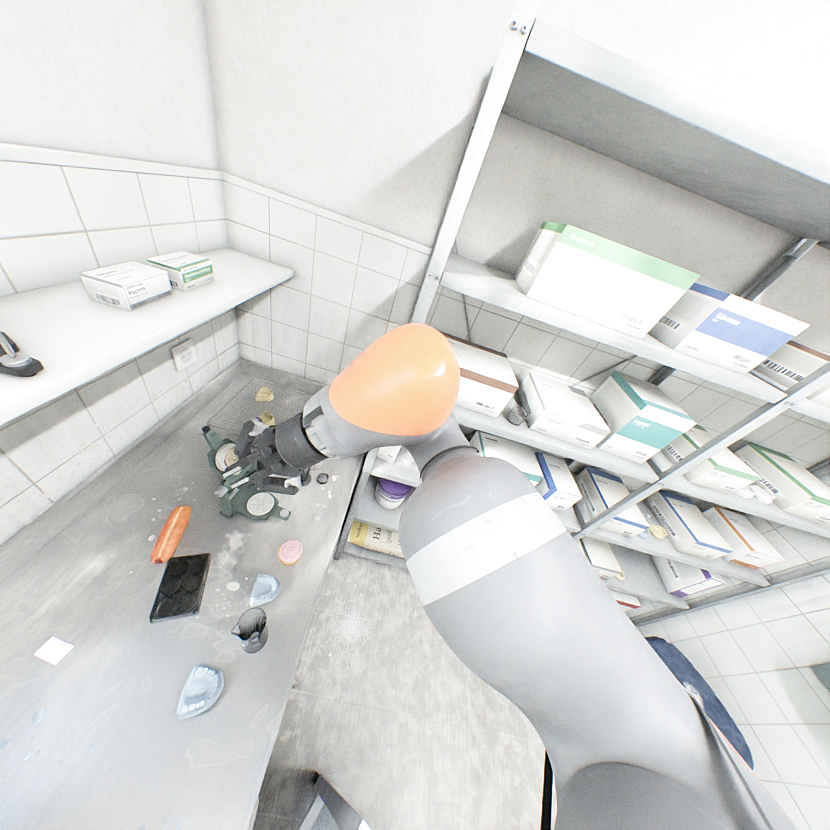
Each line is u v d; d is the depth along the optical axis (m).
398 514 1.355
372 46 0.630
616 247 0.564
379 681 1.265
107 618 0.566
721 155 0.475
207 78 0.685
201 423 0.980
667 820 0.133
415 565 0.212
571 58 0.396
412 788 1.066
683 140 0.474
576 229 0.561
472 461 0.243
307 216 0.845
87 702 0.485
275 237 0.893
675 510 1.235
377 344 0.308
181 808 0.437
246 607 0.641
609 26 0.575
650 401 0.824
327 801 0.744
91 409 0.647
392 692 1.250
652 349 0.637
